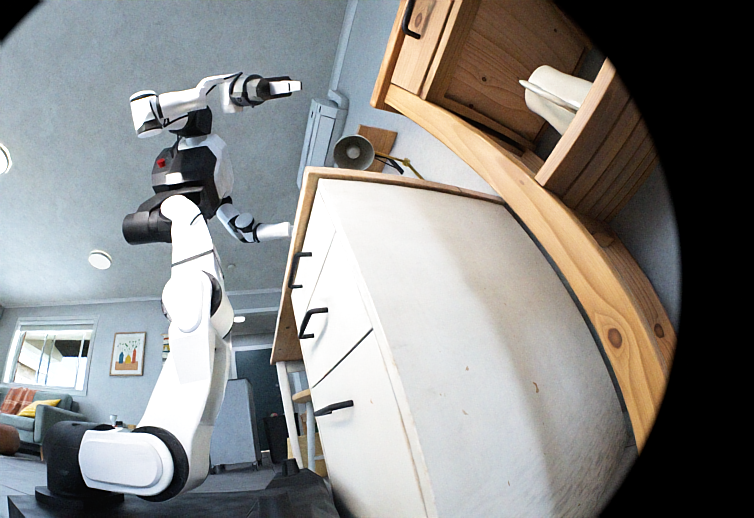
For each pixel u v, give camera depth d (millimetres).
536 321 308
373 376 281
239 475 1563
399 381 228
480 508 146
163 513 304
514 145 432
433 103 318
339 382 393
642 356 75
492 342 271
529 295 343
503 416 209
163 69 1227
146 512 296
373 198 416
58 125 1229
